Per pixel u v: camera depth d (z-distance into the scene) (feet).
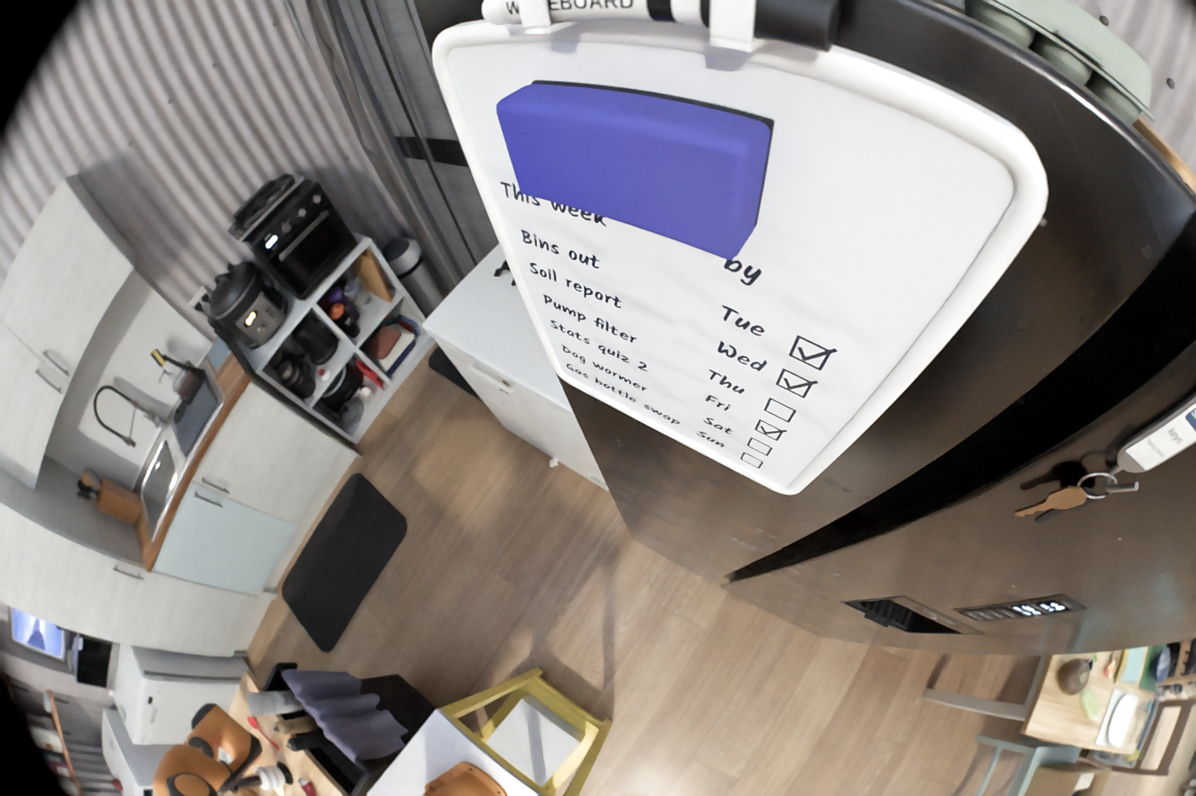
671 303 0.817
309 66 3.393
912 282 0.466
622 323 0.984
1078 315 0.333
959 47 0.219
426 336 7.195
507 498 5.974
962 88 0.253
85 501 1.976
